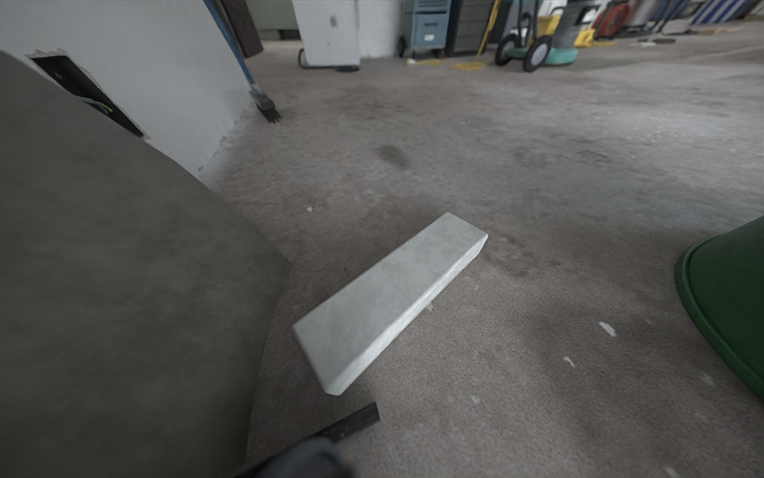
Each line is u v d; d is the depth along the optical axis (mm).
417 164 687
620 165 645
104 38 487
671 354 295
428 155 731
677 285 362
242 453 224
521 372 278
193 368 228
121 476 161
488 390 265
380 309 272
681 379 277
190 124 673
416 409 252
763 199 516
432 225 385
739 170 602
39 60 403
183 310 244
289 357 293
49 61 414
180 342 229
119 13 541
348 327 257
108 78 470
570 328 317
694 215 485
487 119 972
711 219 475
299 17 1792
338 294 288
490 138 820
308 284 374
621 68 1568
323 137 859
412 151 756
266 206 537
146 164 230
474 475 219
